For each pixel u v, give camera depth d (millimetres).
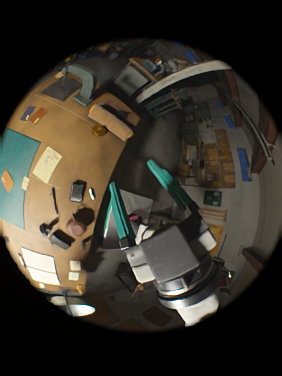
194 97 3619
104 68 695
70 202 335
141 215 695
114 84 904
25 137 113
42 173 226
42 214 223
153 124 1975
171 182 106
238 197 1470
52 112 186
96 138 400
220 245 1376
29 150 153
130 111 524
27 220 149
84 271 331
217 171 2143
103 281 1153
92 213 418
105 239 482
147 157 1891
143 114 1712
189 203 84
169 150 2544
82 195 379
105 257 1275
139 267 56
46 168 239
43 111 141
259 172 923
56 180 282
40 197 222
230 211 1549
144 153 1821
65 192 317
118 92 1104
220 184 2009
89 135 370
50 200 261
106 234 488
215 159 2278
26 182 160
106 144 446
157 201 2246
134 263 60
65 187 317
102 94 348
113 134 466
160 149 2212
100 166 438
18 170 117
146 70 567
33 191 193
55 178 278
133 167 1649
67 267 256
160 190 2303
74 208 349
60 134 260
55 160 268
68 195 328
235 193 1573
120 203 119
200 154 2235
